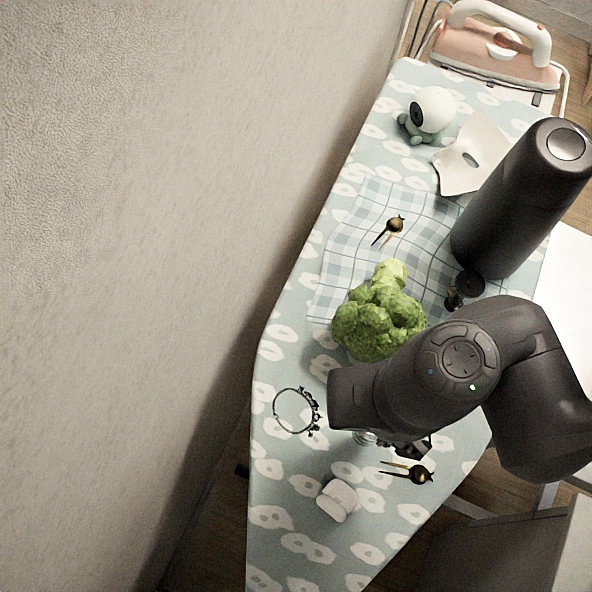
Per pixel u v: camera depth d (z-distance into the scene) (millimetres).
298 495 860
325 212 1046
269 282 1187
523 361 549
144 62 336
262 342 946
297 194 1067
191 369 816
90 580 734
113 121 332
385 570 1641
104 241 387
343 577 821
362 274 1003
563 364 555
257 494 855
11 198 269
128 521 818
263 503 851
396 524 856
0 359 317
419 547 1673
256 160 684
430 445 736
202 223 584
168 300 581
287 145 811
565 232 1150
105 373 492
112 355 491
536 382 542
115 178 365
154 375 644
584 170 756
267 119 653
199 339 788
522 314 564
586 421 521
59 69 262
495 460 1790
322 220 1039
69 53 264
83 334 416
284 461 877
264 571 815
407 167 1099
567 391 542
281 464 875
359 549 838
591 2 2383
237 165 617
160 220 471
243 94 536
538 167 759
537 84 1211
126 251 430
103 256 395
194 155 483
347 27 859
